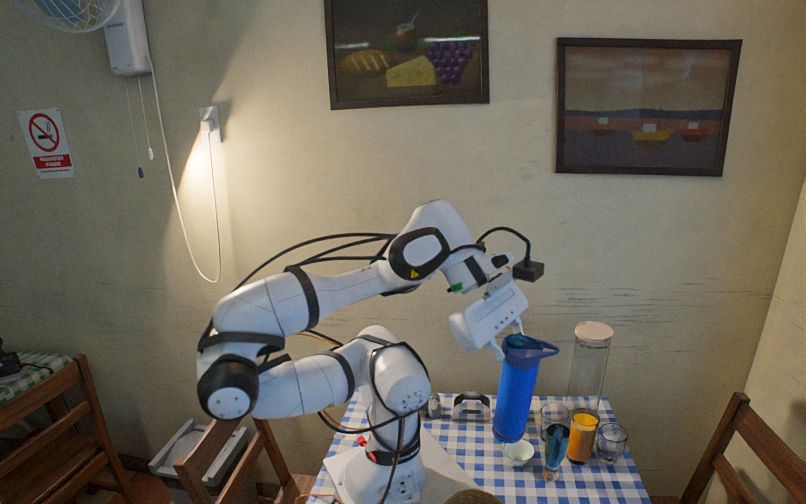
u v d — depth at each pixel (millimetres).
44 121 1271
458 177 1150
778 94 950
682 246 1117
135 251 1390
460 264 748
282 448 1596
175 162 1253
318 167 1196
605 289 1193
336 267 1291
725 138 993
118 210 1345
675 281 1153
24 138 1307
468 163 1134
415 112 1109
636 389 1288
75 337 1590
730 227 1078
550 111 1058
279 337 661
